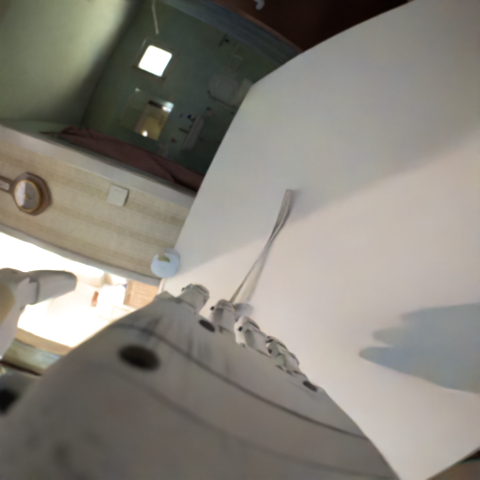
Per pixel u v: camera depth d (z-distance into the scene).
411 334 0.086
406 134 0.121
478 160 0.072
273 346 0.112
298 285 0.178
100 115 2.568
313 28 0.687
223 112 3.078
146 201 0.881
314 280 0.164
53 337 3.002
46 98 1.452
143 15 2.061
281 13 0.631
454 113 0.086
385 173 0.132
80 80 1.895
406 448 0.057
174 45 2.426
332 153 0.191
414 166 0.112
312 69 0.282
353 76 0.188
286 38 0.690
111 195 0.810
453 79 0.085
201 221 0.554
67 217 0.795
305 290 0.169
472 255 0.070
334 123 0.200
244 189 0.362
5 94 0.889
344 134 0.182
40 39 0.896
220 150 0.664
